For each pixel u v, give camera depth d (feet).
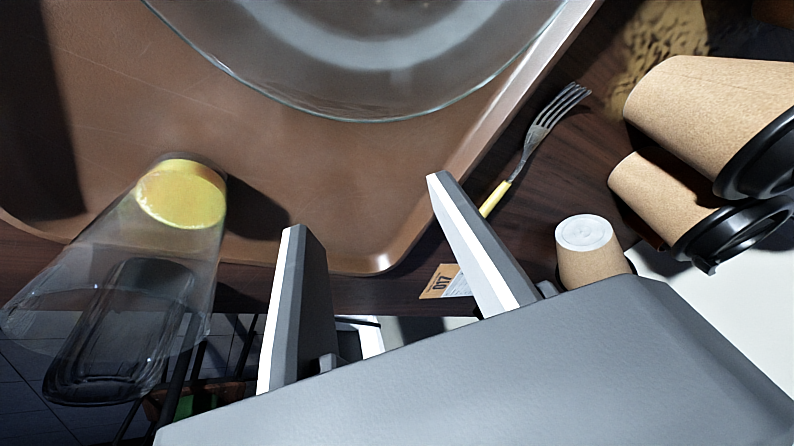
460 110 0.679
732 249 0.835
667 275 1.497
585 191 1.058
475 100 0.670
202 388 3.739
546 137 0.821
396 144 0.703
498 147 0.804
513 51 0.610
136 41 0.452
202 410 3.765
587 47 0.656
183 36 0.462
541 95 0.717
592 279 1.108
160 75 0.491
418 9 0.514
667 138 0.706
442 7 0.520
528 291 0.189
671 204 0.822
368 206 0.829
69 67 0.455
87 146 0.541
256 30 0.479
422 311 1.460
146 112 0.525
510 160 0.852
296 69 0.534
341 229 0.870
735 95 0.575
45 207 0.587
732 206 0.701
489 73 0.631
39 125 0.499
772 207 0.679
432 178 0.317
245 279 0.944
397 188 0.807
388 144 0.698
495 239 0.227
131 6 0.423
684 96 0.655
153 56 0.470
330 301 0.324
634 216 1.215
